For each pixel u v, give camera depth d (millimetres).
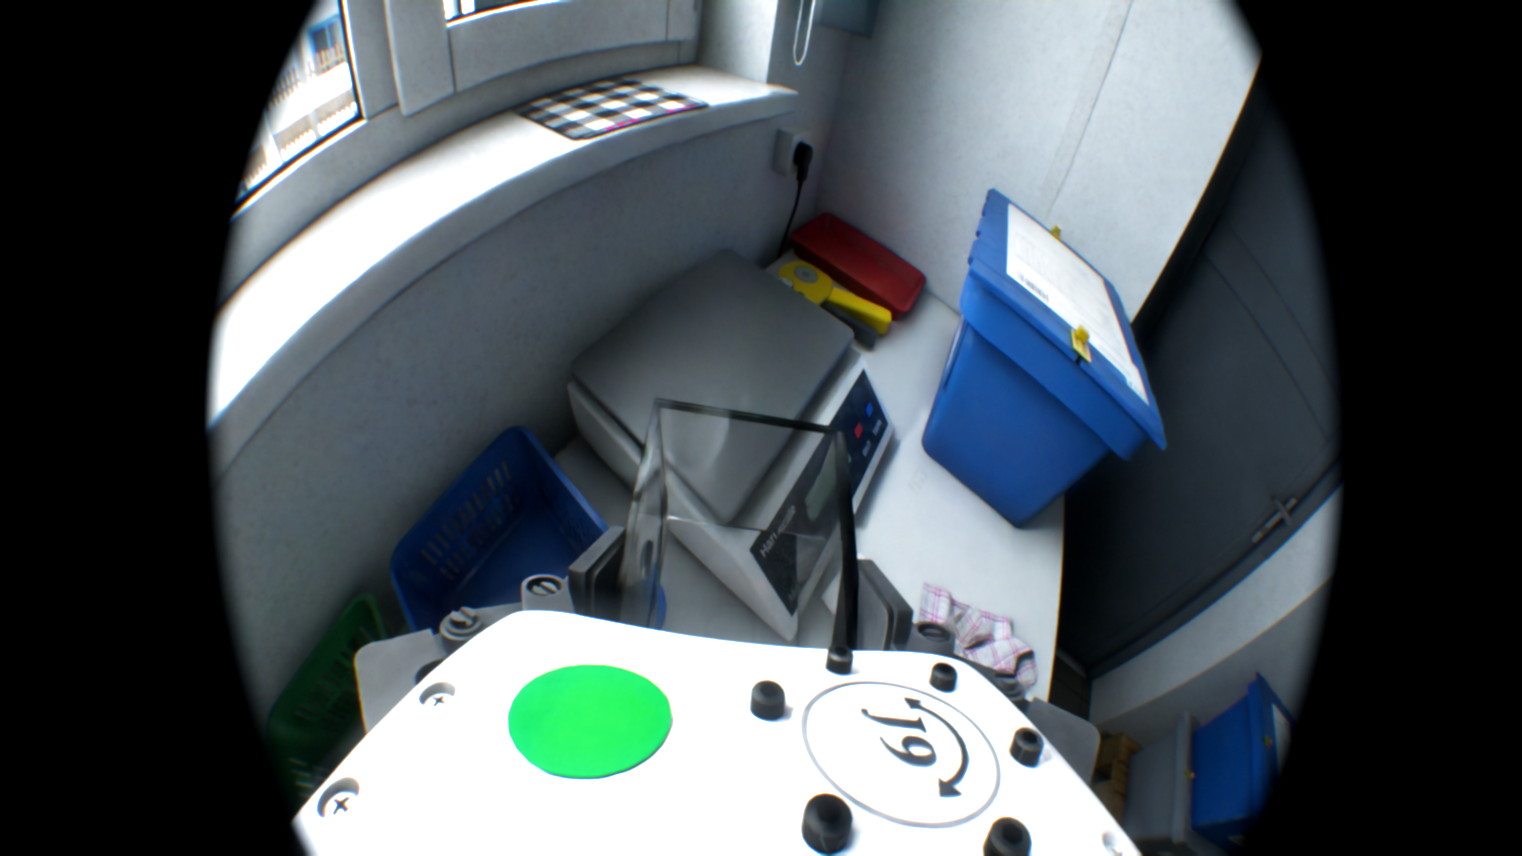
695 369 405
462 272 264
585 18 333
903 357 667
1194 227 497
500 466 336
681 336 428
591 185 353
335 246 162
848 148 767
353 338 186
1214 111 288
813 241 823
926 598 428
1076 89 446
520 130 291
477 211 218
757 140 568
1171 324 624
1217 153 315
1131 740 964
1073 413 369
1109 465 889
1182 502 754
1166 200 421
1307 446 398
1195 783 579
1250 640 534
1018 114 535
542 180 258
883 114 686
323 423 177
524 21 274
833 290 674
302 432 158
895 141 702
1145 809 721
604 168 308
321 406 172
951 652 81
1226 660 610
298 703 144
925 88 611
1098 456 370
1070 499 1022
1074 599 1164
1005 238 442
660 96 376
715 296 479
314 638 190
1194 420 657
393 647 51
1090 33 381
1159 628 930
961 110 595
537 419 426
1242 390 527
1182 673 773
